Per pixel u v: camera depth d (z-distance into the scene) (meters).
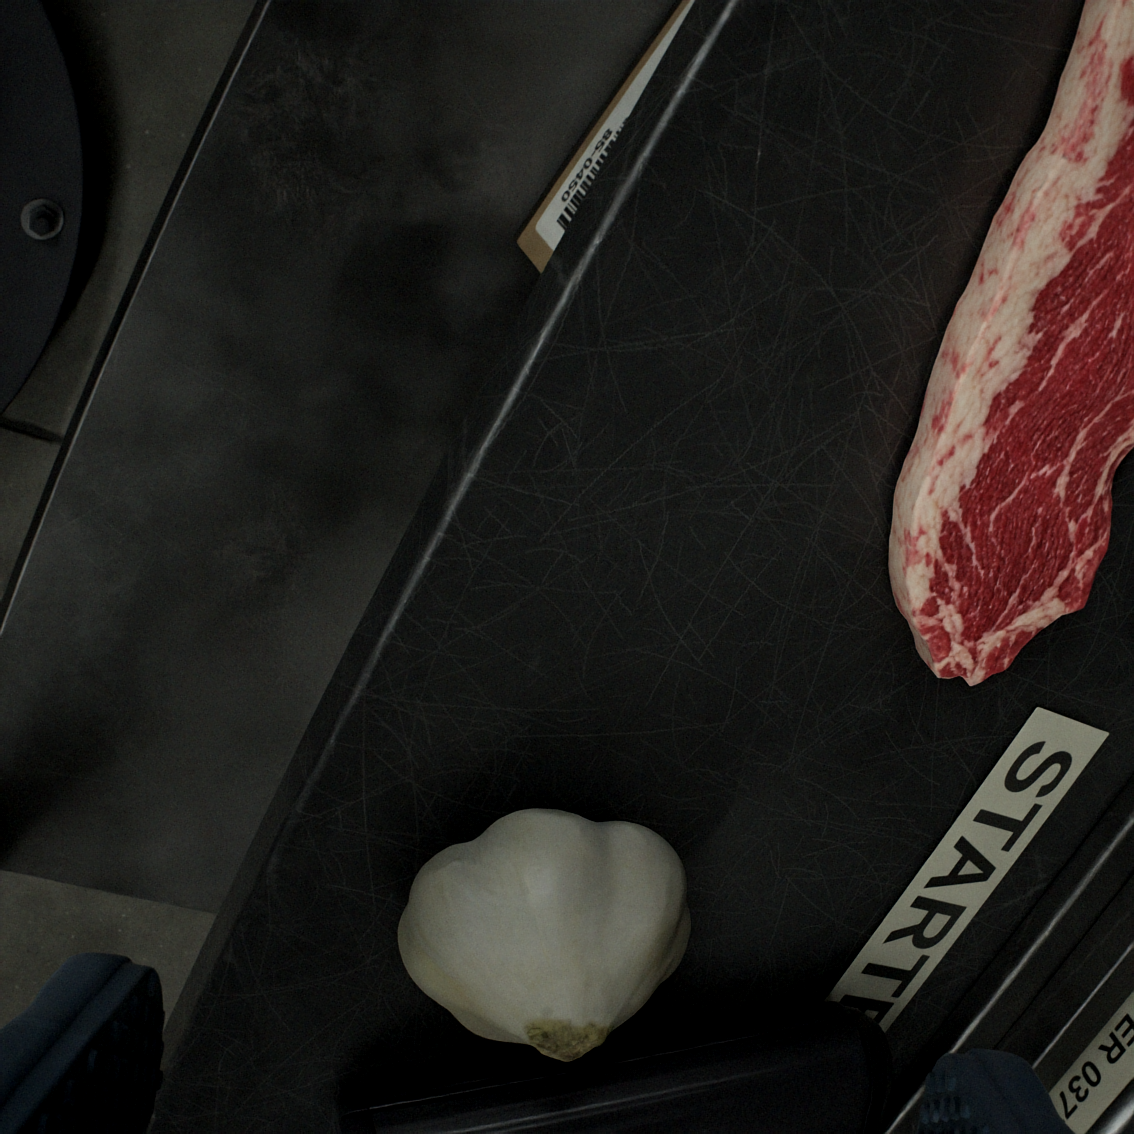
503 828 0.249
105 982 0.174
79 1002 0.167
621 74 0.793
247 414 0.828
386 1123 0.276
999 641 0.271
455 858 0.249
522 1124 0.283
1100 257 0.231
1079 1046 0.338
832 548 0.258
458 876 0.246
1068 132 0.219
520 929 0.242
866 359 0.239
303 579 0.899
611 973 0.247
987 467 0.247
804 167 0.217
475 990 0.246
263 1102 0.285
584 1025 0.244
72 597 0.849
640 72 0.775
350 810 0.253
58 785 0.915
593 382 0.225
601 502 0.237
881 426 0.248
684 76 0.203
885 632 0.273
